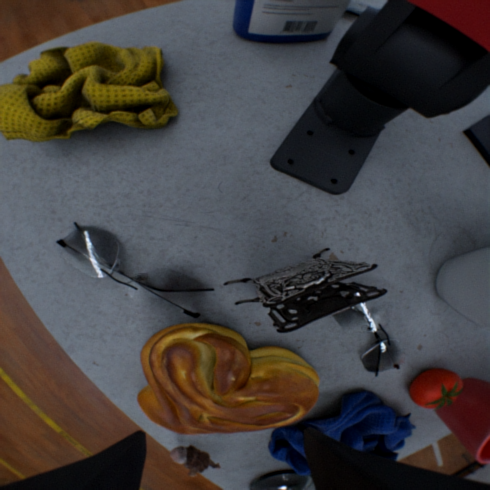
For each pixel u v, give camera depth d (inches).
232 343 7.60
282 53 8.29
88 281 8.42
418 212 9.25
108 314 8.56
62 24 36.15
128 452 2.35
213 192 8.56
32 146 7.82
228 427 7.43
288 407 7.39
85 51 6.30
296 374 7.70
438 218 9.35
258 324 9.02
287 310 6.28
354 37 3.90
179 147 8.33
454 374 8.70
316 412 9.58
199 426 7.29
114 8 36.83
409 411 10.09
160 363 7.41
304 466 8.30
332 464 2.16
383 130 8.89
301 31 7.41
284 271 7.76
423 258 9.41
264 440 9.51
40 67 6.38
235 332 8.42
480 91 3.84
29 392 42.11
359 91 5.98
